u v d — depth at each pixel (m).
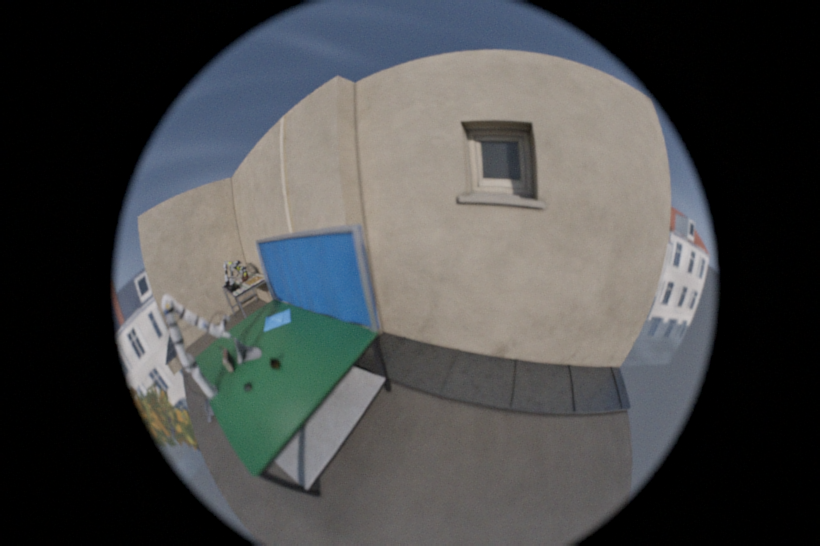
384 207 1.676
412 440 1.201
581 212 0.993
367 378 1.553
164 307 0.359
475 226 1.428
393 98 1.139
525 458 0.874
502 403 1.353
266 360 1.061
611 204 0.822
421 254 1.733
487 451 1.025
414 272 1.845
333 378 0.978
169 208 1.122
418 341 2.219
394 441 1.196
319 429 1.059
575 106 0.593
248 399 0.731
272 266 1.684
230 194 2.527
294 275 1.546
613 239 0.917
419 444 1.165
